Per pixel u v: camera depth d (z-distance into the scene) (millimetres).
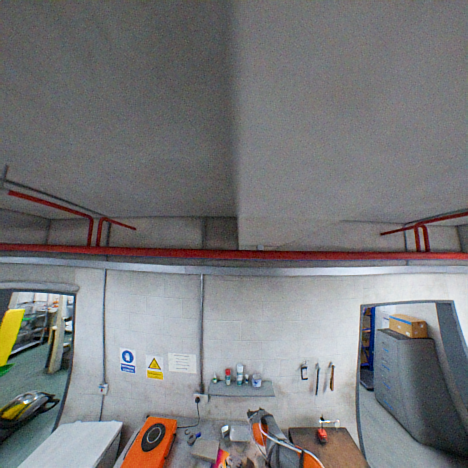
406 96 93
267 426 824
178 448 1125
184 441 1171
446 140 126
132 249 1111
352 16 64
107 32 270
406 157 149
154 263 1603
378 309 3114
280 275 1498
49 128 471
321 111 111
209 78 350
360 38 69
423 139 125
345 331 1483
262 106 112
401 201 1026
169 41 276
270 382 1403
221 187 1000
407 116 105
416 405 1932
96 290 1571
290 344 1480
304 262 1585
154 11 246
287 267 1581
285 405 1390
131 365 1460
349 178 208
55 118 436
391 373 2105
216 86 373
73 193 1003
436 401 1939
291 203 318
